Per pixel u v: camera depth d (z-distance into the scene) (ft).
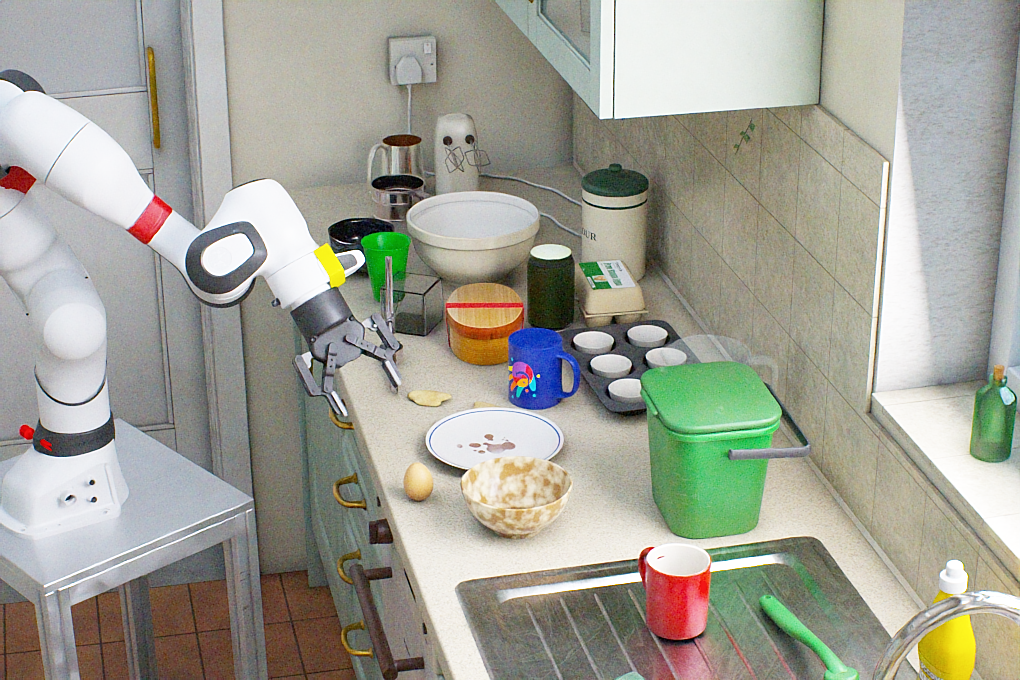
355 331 8.933
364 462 10.508
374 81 12.710
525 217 11.368
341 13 12.474
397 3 12.532
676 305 10.945
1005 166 8.151
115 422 10.940
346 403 10.068
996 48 7.916
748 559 8.455
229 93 12.518
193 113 12.625
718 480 8.486
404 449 9.409
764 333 9.718
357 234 11.542
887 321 8.324
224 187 12.719
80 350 9.412
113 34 13.155
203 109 12.473
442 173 12.161
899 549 8.283
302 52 12.520
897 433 8.266
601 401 9.865
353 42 12.571
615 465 9.252
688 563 8.009
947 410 8.281
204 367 14.248
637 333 10.434
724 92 8.621
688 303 10.907
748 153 9.678
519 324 10.307
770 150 9.365
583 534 8.671
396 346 8.969
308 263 8.817
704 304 10.624
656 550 7.960
